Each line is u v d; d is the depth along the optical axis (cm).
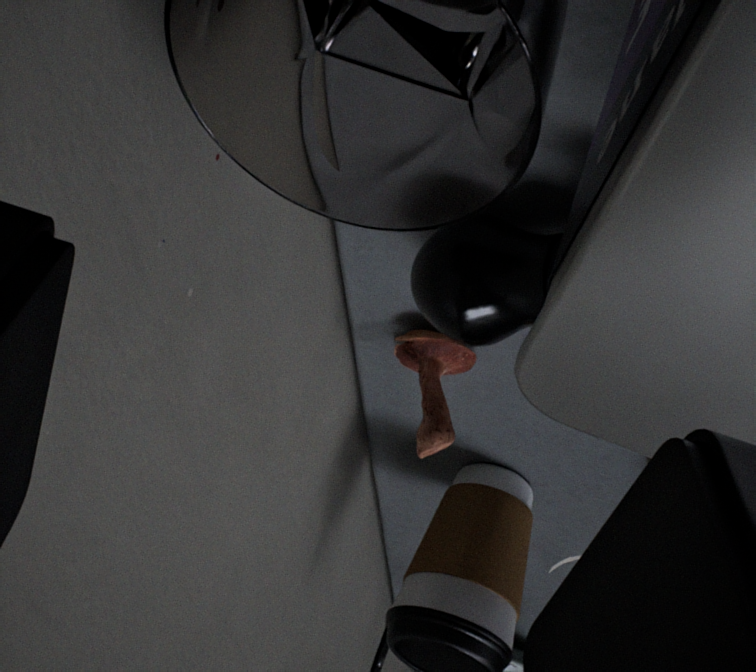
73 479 24.5
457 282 31.8
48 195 20.8
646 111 10.0
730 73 7.8
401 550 63.9
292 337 38.3
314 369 42.1
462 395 45.4
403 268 39.1
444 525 47.3
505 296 31.4
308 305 39.3
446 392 45.7
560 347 11.5
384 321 42.7
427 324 41.7
